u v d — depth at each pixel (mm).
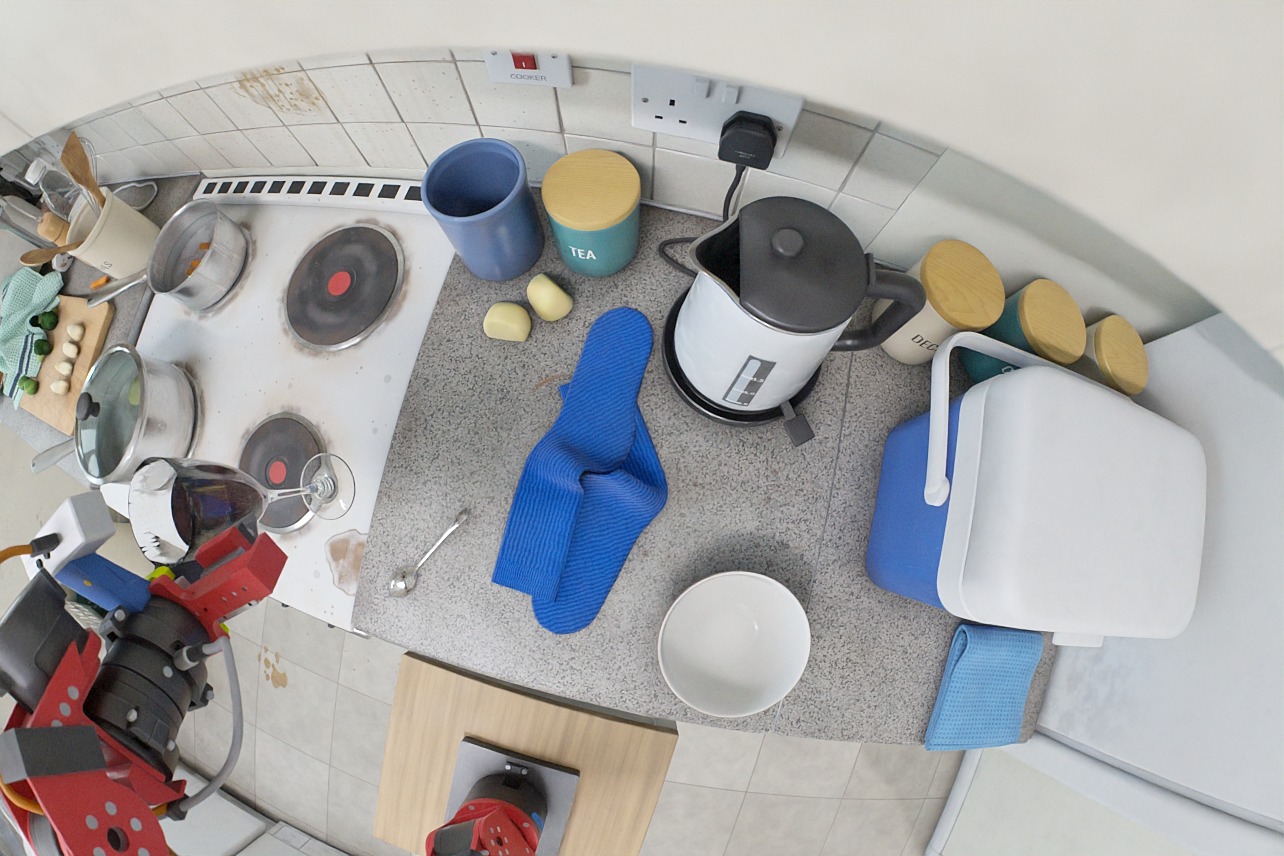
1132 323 488
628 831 494
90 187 402
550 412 556
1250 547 260
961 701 486
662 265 586
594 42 59
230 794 1229
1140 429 307
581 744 514
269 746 1279
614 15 54
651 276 584
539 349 568
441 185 481
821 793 1298
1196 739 248
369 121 502
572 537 526
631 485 500
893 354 562
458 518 525
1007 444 320
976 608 320
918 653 516
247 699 1305
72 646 119
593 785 505
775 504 543
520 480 539
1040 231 423
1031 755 487
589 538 530
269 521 540
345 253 599
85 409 403
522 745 512
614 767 509
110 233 477
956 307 436
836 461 552
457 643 514
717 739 1331
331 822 1240
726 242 425
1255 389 277
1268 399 258
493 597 523
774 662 490
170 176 619
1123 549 290
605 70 397
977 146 58
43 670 101
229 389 575
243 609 231
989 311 436
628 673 512
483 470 545
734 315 370
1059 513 295
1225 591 280
